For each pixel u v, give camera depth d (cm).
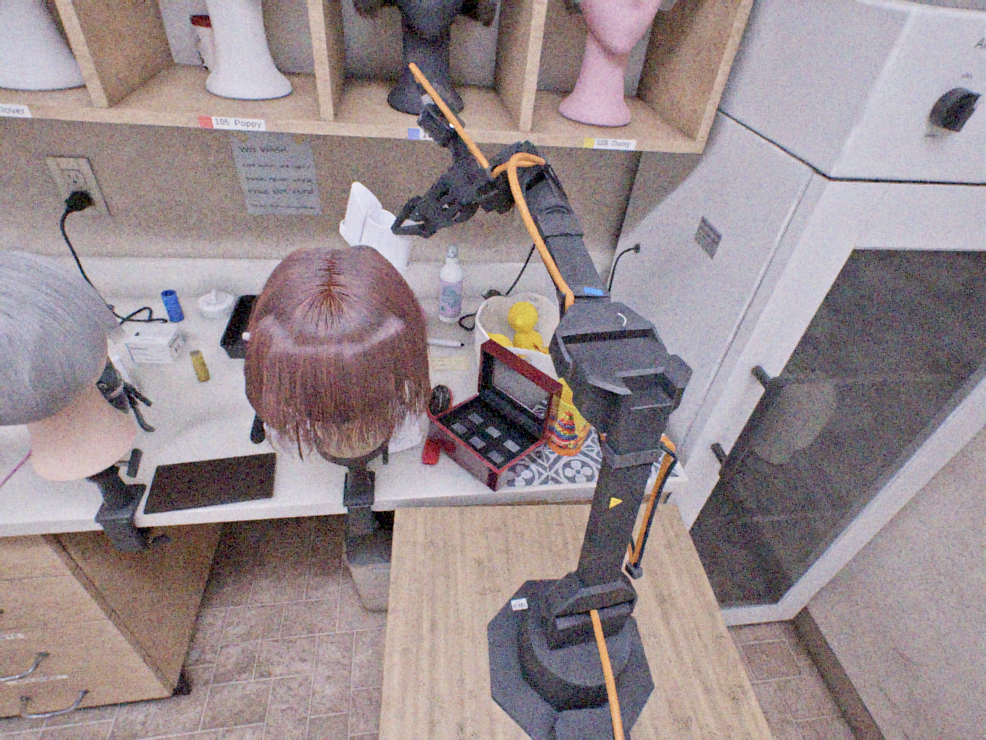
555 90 103.3
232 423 92.5
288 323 53.6
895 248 72.2
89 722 129.1
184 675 138.3
